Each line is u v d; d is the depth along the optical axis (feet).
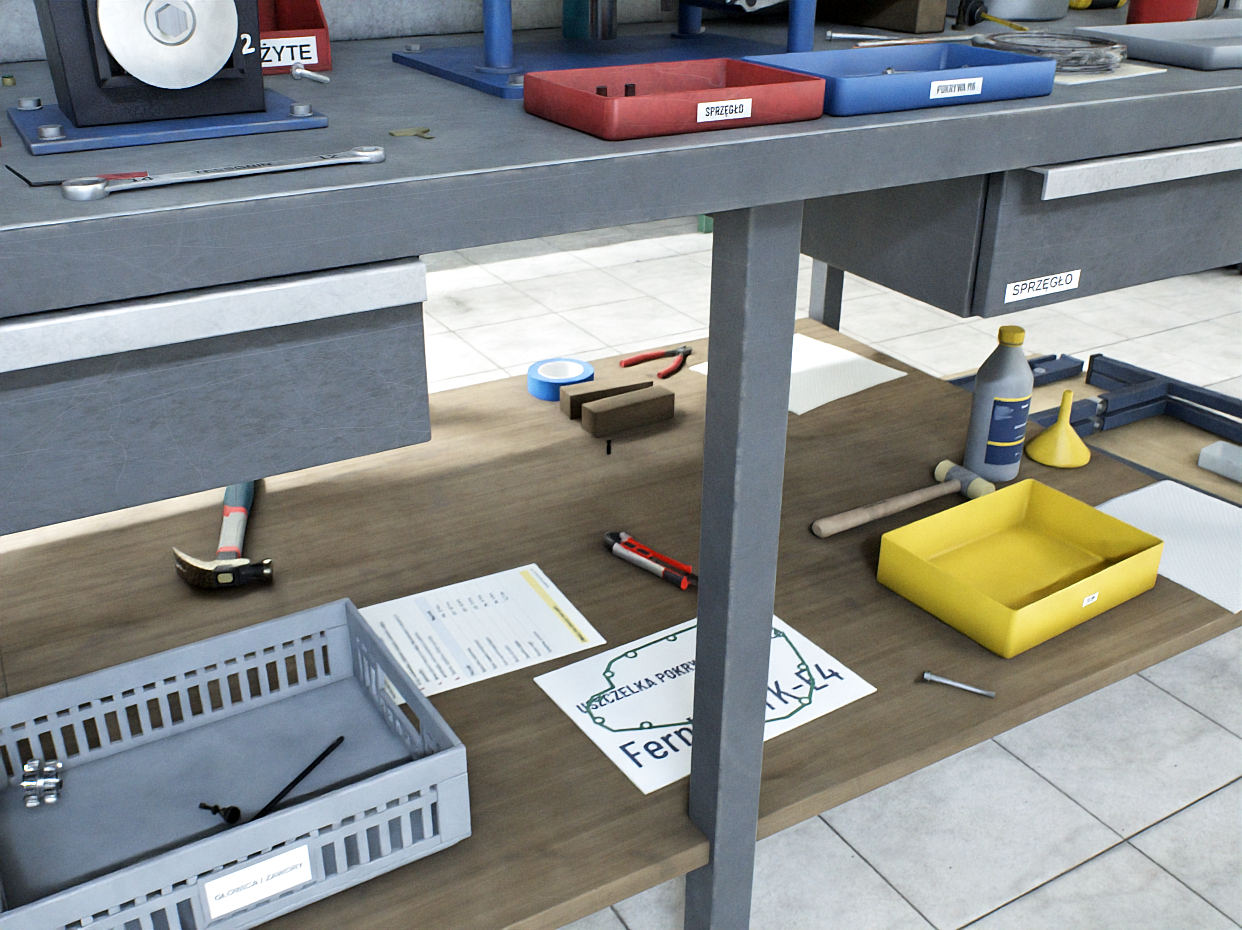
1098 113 3.110
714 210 2.617
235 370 2.305
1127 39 3.826
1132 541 5.197
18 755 3.871
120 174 2.224
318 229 2.190
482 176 2.312
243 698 4.246
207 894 3.284
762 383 3.112
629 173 2.473
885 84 2.853
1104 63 3.492
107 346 2.058
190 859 3.215
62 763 3.964
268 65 3.399
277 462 2.423
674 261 12.033
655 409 6.676
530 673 4.587
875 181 2.816
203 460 2.342
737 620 3.411
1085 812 4.940
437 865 3.690
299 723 4.214
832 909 4.471
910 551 5.259
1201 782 5.104
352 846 3.678
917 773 5.157
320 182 2.207
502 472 6.134
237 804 3.841
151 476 2.302
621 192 2.481
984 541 5.498
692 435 6.552
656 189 2.521
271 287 2.166
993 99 3.051
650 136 2.590
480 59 3.526
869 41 3.974
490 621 4.903
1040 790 5.061
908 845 4.770
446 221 2.311
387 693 4.175
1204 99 3.304
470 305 10.768
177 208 2.058
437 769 3.566
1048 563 5.323
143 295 2.079
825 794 4.008
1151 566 5.063
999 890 4.556
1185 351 9.821
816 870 4.648
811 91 2.753
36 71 3.492
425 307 10.713
